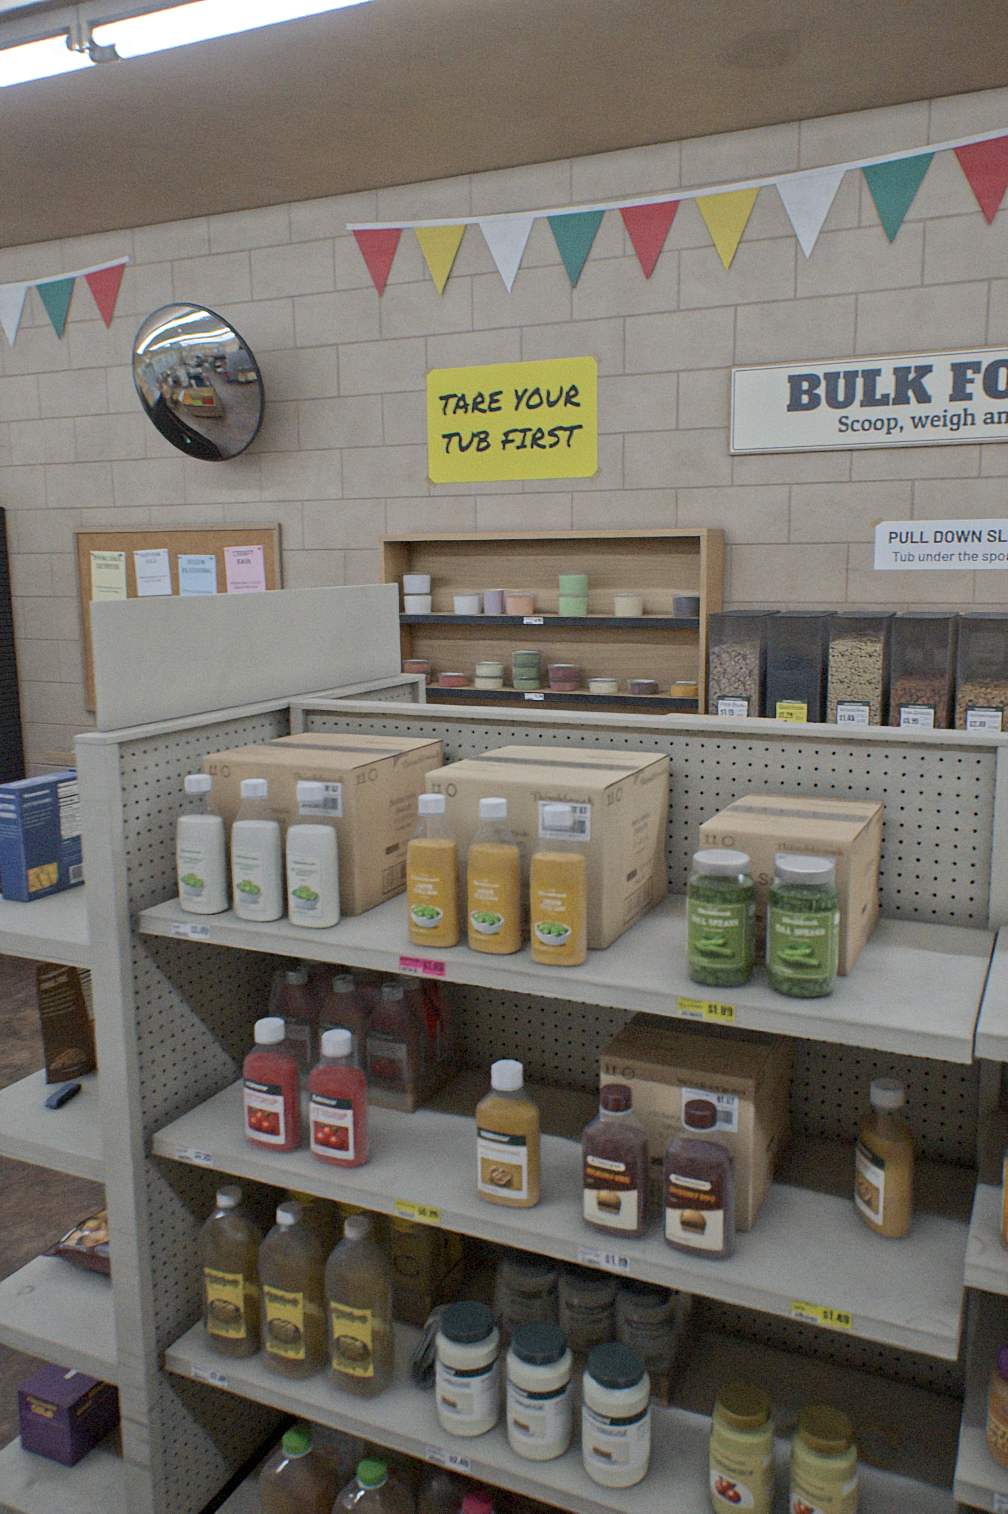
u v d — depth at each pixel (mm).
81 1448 2274
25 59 3179
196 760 2017
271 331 4963
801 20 3223
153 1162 1980
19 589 5779
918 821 1777
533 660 4508
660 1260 1577
